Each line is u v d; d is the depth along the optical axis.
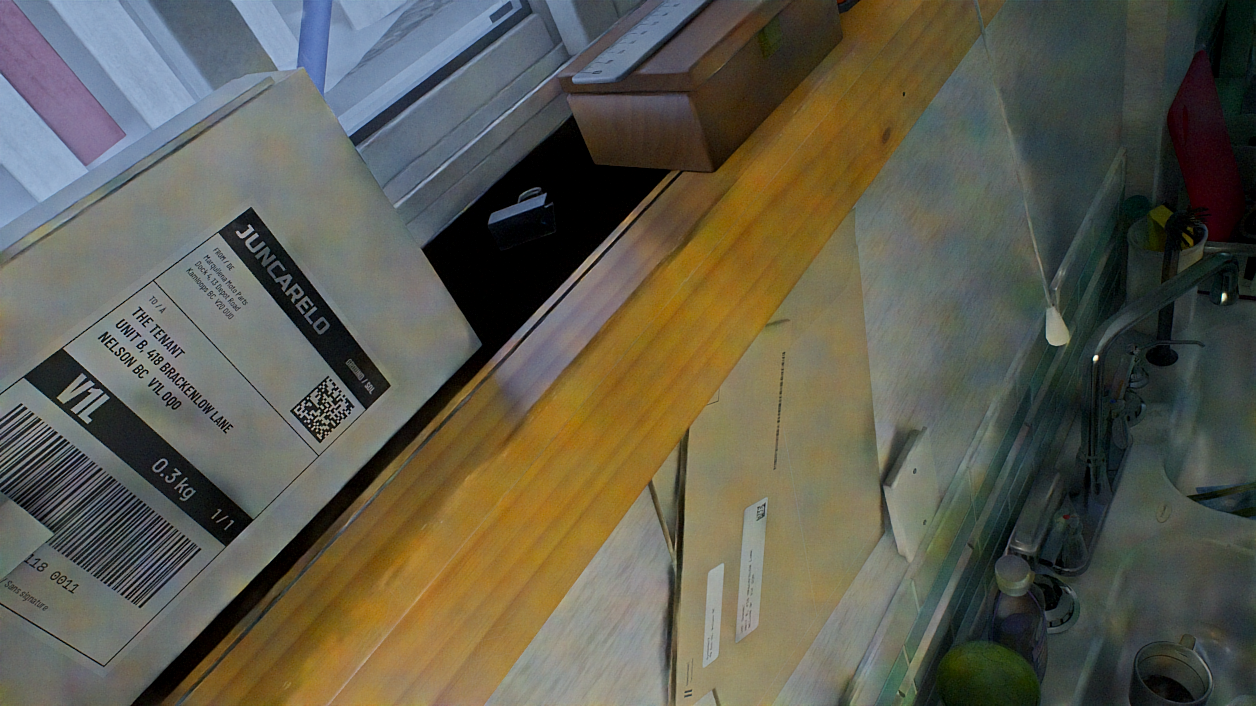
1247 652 1.024
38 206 0.242
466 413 0.319
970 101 0.688
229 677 0.260
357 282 0.300
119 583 0.256
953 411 0.819
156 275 0.247
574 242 0.390
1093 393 0.915
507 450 0.298
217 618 0.283
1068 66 0.890
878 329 0.634
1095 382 0.903
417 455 0.311
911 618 0.814
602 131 0.421
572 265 0.374
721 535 0.485
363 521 0.293
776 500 0.531
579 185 0.435
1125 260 1.295
